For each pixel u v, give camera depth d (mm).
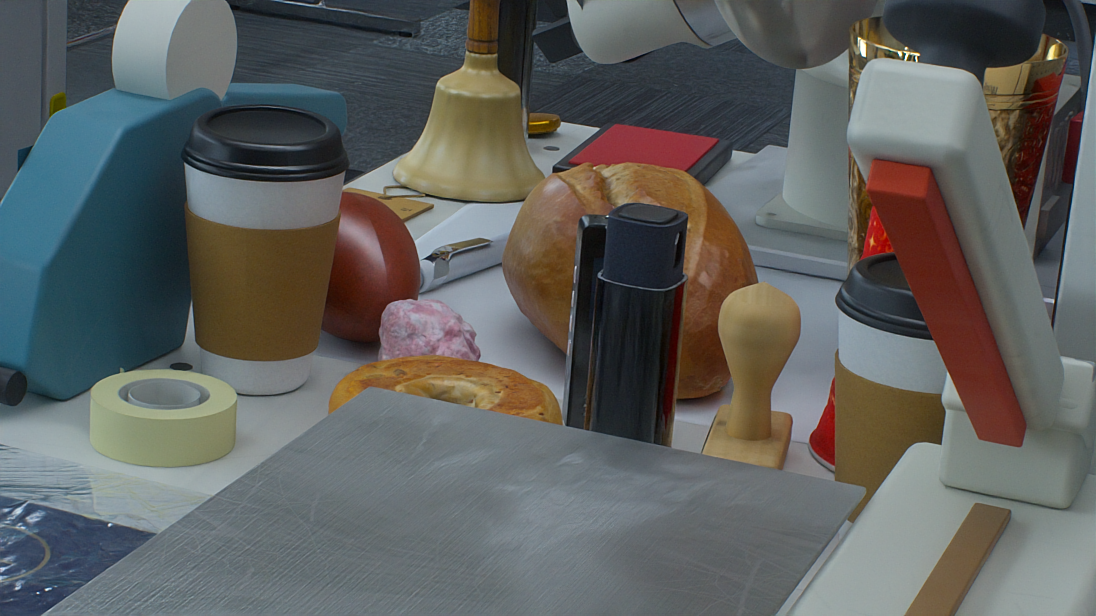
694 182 1120
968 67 616
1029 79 1059
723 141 1470
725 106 5549
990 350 713
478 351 1083
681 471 834
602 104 5481
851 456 919
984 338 699
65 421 1010
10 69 2156
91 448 986
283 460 817
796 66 1193
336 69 5599
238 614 707
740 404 998
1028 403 783
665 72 5819
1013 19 610
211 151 1017
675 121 5387
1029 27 613
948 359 721
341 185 1040
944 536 803
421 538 767
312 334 1053
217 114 1047
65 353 1022
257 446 1001
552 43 1279
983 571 779
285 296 1033
